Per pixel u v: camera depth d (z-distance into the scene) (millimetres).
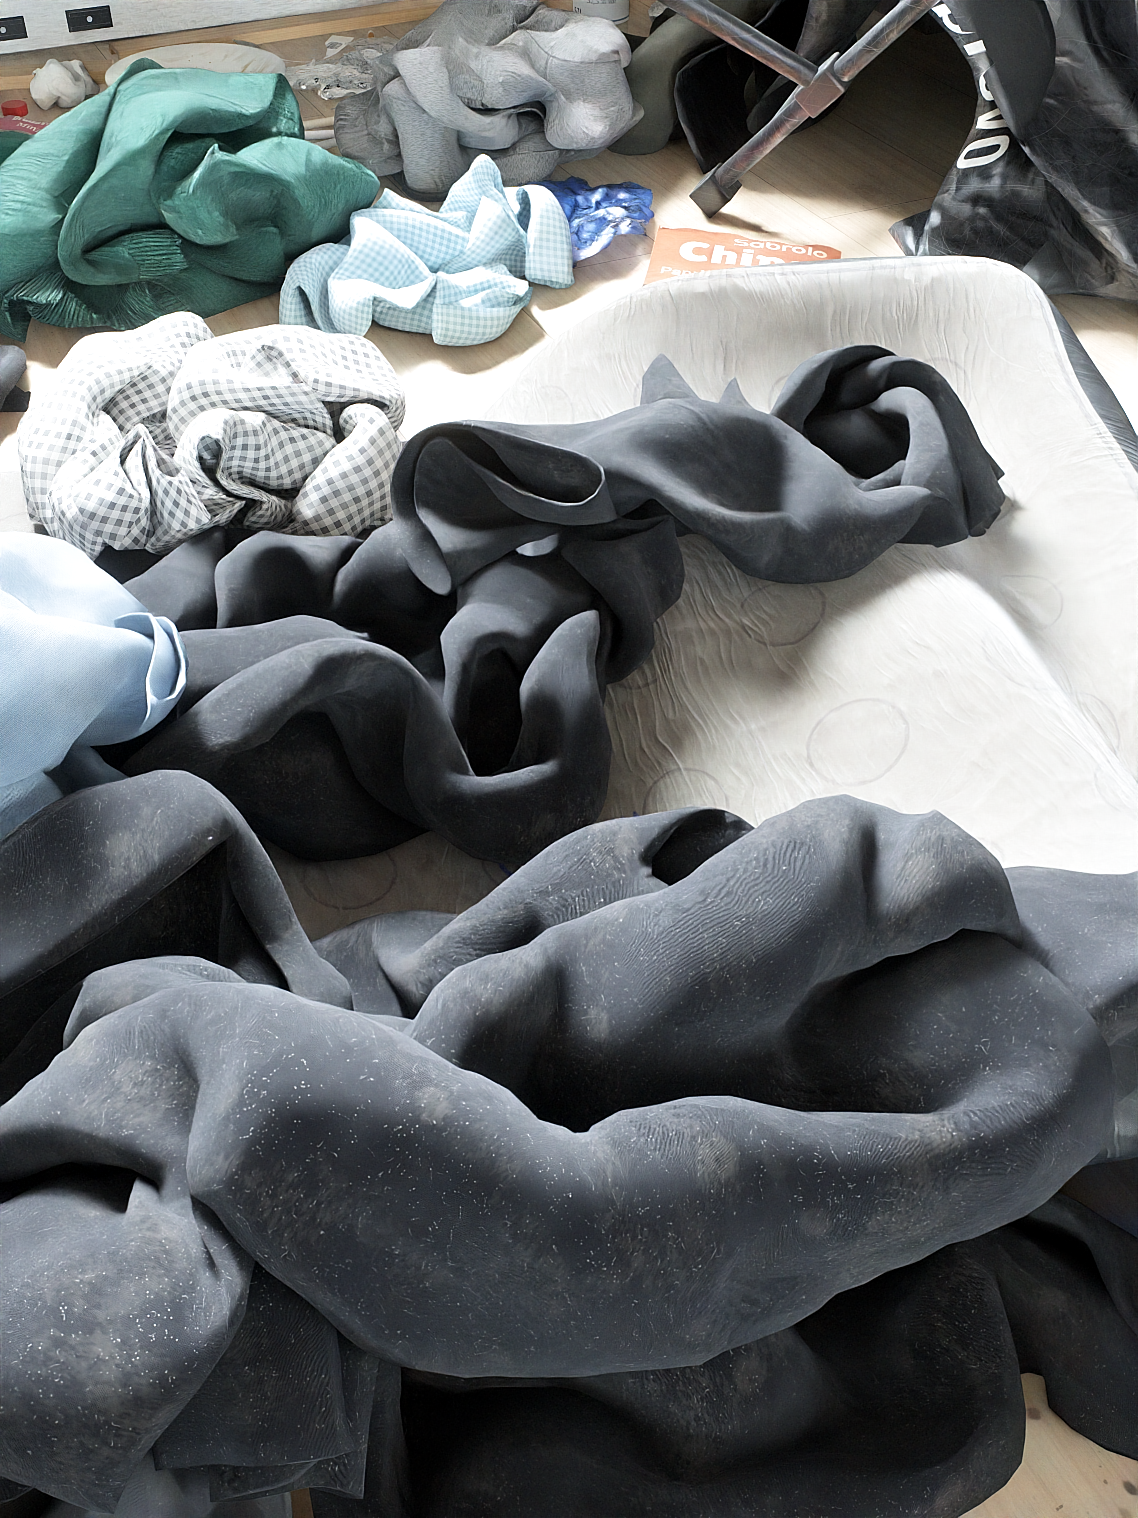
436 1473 629
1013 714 851
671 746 925
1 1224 594
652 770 919
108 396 1140
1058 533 1060
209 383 1100
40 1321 526
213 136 1487
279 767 869
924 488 961
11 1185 737
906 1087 612
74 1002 762
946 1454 608
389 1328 574
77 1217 581
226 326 1445
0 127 1807
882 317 1204
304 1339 565
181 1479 606
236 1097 559
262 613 1008
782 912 618
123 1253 544
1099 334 1445
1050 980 620
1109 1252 636
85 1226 573
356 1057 569
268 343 1169
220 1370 558
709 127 1746
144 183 1366
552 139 1649
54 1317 527
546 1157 561
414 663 1027
